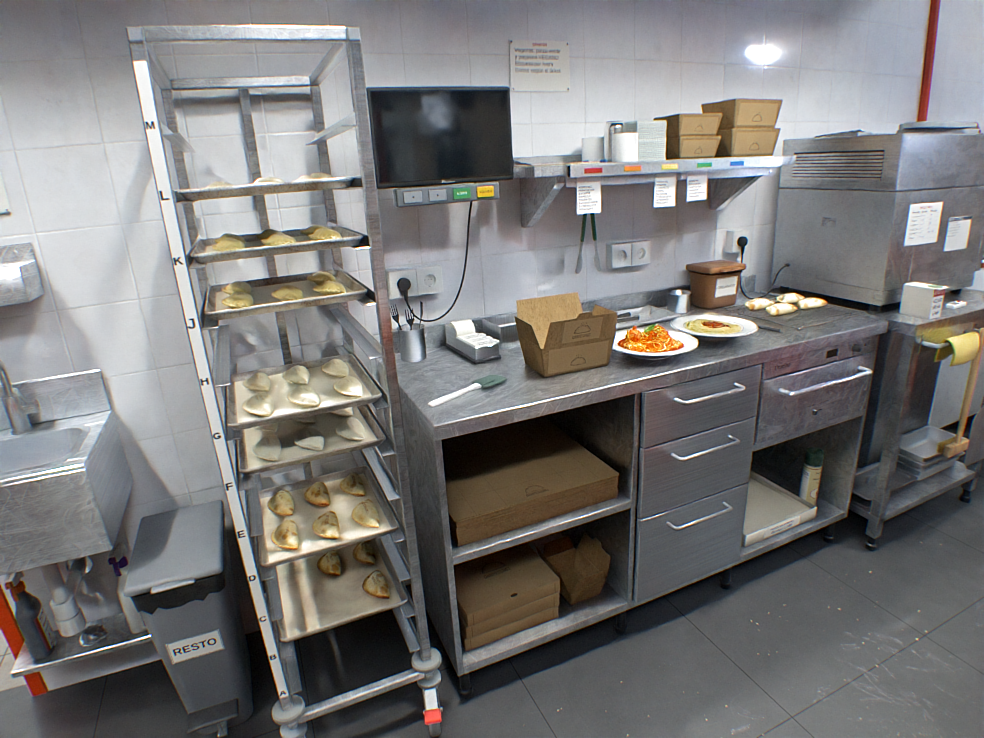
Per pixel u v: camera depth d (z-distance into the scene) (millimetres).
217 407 1104
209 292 1312
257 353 1670
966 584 1899
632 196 2029
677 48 1935
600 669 1700
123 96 1364
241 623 1713
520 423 1982
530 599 1651
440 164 1528
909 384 1890
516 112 1776
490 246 1868
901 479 2219
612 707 1572
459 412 1350
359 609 1460
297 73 1505
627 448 1607
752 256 2340
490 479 1636
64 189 1368
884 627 1759
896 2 2283
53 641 1570
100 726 1566
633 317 1992
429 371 1638
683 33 1928
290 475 1814
